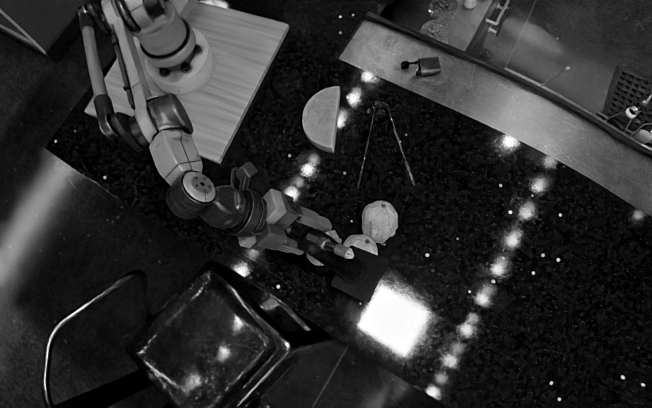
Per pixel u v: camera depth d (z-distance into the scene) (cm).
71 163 87.4
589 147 75.9
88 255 197.2
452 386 66.3
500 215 73.2
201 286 110.5
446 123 79.4
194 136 83.7
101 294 89.9
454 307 69.8
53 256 199.5
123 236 197.7
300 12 91.1
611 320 65.3
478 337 67.9
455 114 79.7
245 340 105.1
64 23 223.5
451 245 72.8
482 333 68.0
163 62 78.5
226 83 86.4
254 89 85.2
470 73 83.3
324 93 81.5
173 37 75.3
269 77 87.3
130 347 107.7
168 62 78.7
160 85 85.1
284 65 87.6
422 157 78.0
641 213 69.5
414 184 75.9
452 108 81.6
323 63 86.6
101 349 183.3
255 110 85.4
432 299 70.6
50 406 78.1
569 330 66.1
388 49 87.2
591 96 188.6
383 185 77.4
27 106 229.7
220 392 102.3
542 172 74.4
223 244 78.0
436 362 67.7
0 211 211.7
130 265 193.0
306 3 91.6
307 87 85.4
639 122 180.7
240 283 137.2
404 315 70.4
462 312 69.4
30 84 234.6
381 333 70.0
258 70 86.3
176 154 42.7
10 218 209.4
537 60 197.4
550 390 63.7
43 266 198.7
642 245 67.9
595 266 68.4
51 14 211.6
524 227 72.0
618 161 74.3
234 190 46.0
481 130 78.1
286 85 86.2
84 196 206.6
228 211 43.6
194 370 104.6
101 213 202.7
